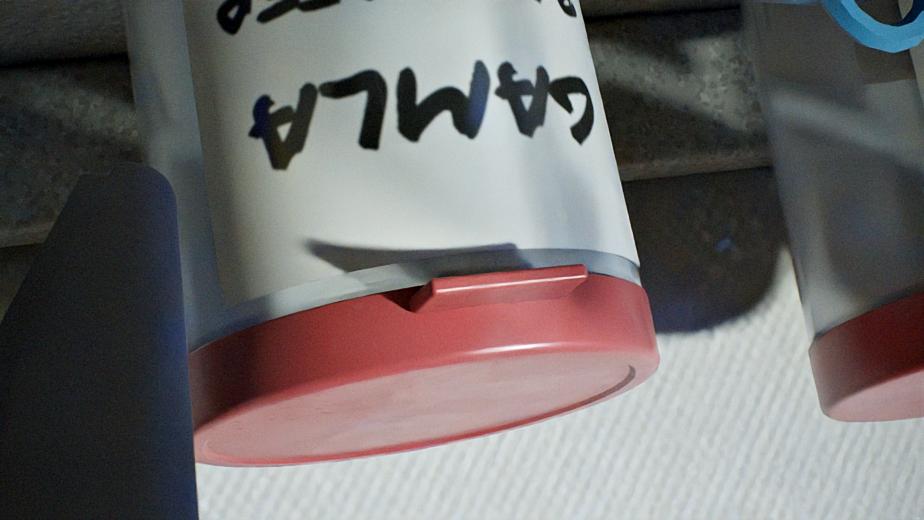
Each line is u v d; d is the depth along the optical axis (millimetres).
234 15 345
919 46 368
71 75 447
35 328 55
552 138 347
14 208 435
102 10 425
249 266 336
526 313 331
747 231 497
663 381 480
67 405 51
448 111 337
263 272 334
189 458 50
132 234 62
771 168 503
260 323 333
